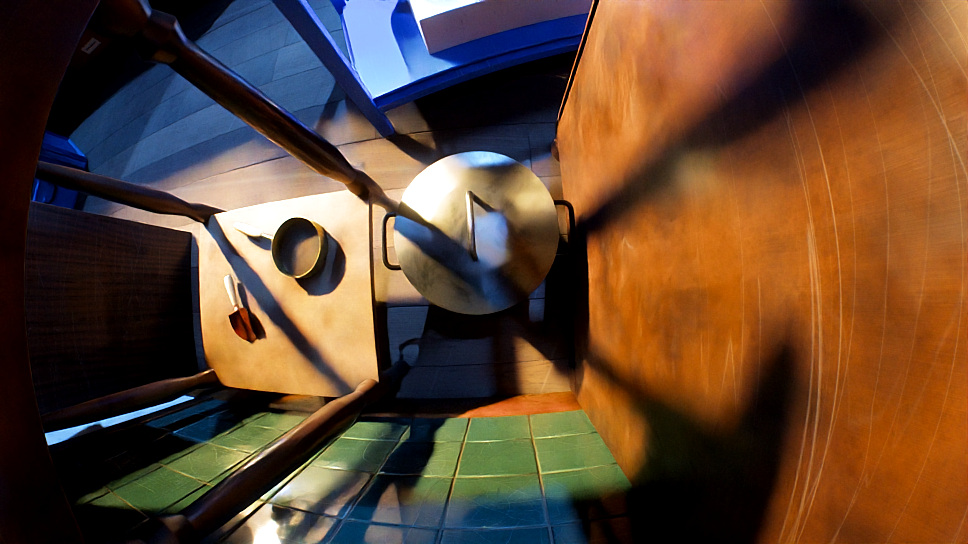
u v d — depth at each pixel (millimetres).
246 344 512
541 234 437
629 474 302
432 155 700
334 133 712
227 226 524
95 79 794
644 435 272
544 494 318
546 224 441
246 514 238
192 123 738
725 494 139
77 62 607
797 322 104
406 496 320
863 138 61
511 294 440
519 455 415
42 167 156
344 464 386
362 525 260
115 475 205
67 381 285
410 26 562
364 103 539
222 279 519
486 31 539
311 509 274
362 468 380
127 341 472
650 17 187
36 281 237
